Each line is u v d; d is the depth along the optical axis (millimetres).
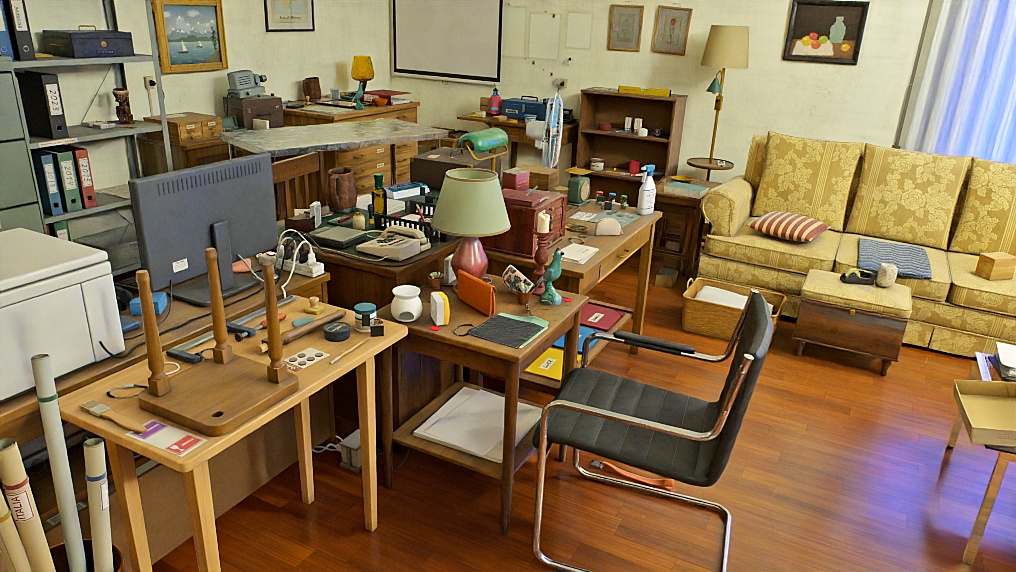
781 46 5012
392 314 2240
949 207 4095
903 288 3582
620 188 5858
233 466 2291
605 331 3341
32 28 3792
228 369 1773
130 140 4394
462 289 2401
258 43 5148
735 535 2390
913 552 2350
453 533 2341
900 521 2493
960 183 4070
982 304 3601
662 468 1988
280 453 2483
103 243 4399
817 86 4985
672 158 5379
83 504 2269
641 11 5354
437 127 6423
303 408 2306
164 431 1563
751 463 2779
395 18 6320
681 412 2268
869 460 2832
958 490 2674
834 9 4781
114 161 4354
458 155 3597
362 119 5221
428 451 2399
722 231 4178
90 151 4208
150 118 4334
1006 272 3679
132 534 1809
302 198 5217
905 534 2431
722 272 4178
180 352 1869
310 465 2403
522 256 2684
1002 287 3606
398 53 6416
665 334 3859
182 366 1838
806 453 2859
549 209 2727
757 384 3378
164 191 2023
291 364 1870
